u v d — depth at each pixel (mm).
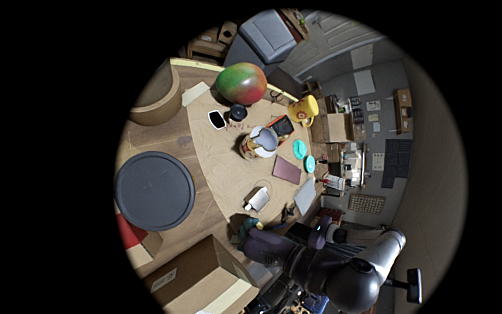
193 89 79
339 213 2622
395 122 1048
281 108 271
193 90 80
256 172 235
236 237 198
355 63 809
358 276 64
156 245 52
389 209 1708
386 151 1384
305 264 96
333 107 1334
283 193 329
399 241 144
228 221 183
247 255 133
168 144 78
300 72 1199
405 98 639
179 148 95
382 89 898
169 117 64
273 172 272
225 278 88
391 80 688
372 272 64
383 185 1661
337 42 479
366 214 2204
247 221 165
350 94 1348
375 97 1072
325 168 679
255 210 231
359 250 468
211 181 150
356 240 362
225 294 81
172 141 82
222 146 158
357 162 1929
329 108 1387
